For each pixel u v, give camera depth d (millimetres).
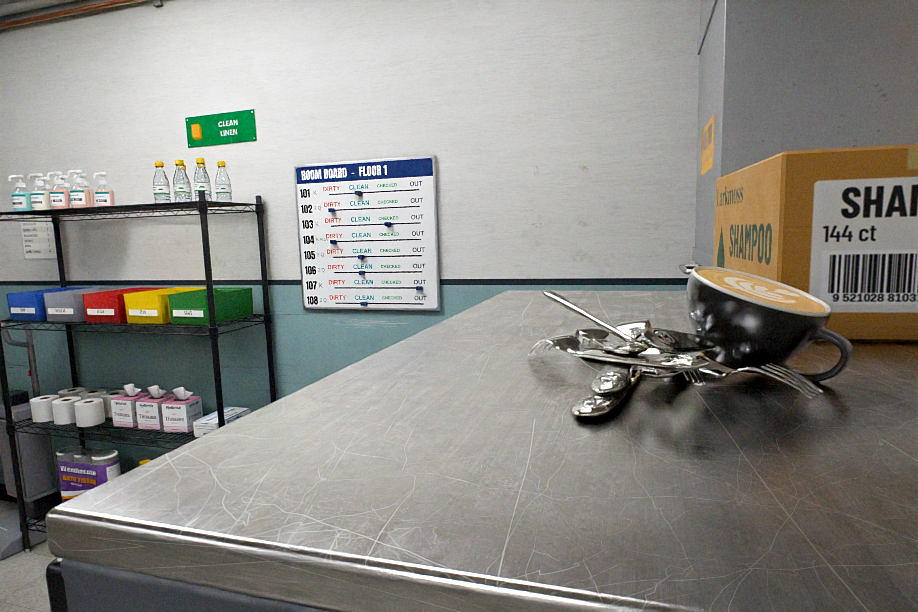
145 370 2791
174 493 247
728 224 715
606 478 250
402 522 217
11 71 2795
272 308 2524
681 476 249
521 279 2173
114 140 2661
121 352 2822
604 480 248
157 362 2762
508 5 2053
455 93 2153
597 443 291
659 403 353
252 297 2476
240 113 2437
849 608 161
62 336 2928
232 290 2495
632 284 2054
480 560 190
